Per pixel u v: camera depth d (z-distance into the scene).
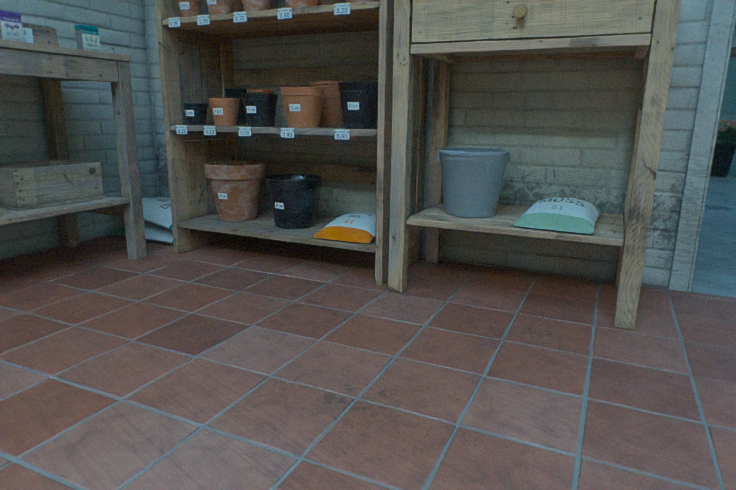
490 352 1.251
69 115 2.143
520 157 1.846
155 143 2.552
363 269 1.905
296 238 1.823
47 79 1.981
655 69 1.246
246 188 2.031
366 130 1.628
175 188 2.023
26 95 1.979
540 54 1.709
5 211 1.636
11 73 1.503
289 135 1.743
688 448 0.896
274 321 1.420
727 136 4.919
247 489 0.785
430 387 1.086
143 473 0.817
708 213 3.123
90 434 0.914
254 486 0.792
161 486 0.789
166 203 2.270
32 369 1.142
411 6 1.471
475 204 1.611
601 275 1.814
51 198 1.730
